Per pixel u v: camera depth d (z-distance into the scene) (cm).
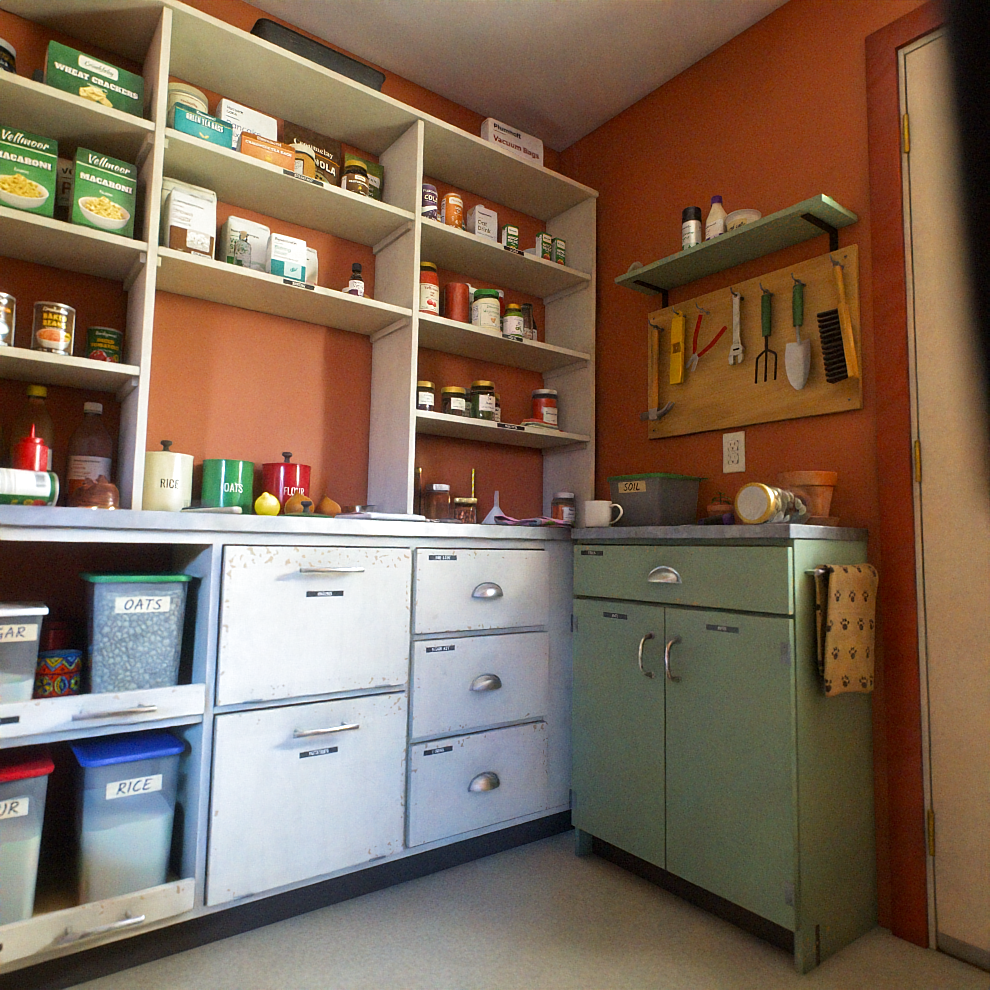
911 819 151.5
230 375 186.1
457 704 176.4
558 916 158.3
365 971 136.6
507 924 154.6
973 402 17.4
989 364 17.1
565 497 237.2
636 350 227.5
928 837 149.3
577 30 203.1
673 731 164.4
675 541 169.9
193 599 154.3
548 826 201.9
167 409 176.1
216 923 146.3
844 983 135.4
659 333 213.8
